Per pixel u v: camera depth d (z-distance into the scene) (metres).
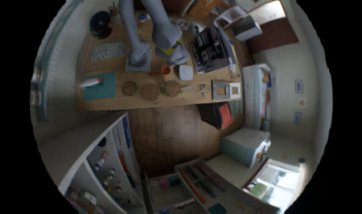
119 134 0.710
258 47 2.003
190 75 0.600
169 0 0.957
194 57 0.635
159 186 0.887
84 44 0.310
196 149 1.565
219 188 0.802
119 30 0.417
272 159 0.974
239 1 1.017
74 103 0.322
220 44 0.441
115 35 0.411
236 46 2.095
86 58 0.339
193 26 0.634
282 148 1.082
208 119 1.379
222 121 1.110
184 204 0.559
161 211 0.466
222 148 1.765
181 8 1.178
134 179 0.731
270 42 1.537
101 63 0.394
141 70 0.492
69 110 0.264
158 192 0.853
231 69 0.778
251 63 2.392
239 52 2.140
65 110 0.225
